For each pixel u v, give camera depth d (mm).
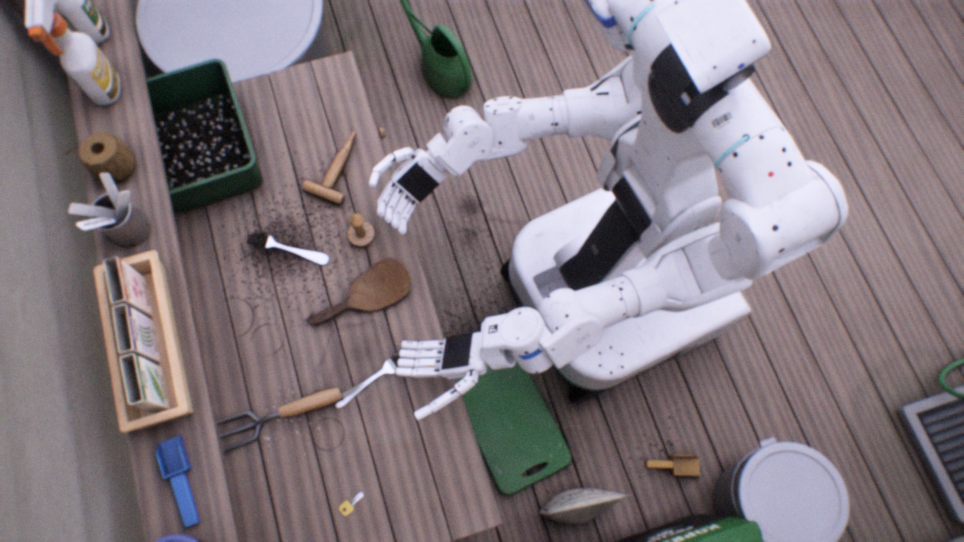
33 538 839
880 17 2713
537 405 2197
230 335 1417
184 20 1884
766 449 1886
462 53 2347
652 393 2241
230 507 1001
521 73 2617
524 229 2012
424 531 1302
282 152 1550
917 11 2727
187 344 1076
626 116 1318
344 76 1614
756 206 955
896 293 2356
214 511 999
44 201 1135
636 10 1023
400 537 1298
